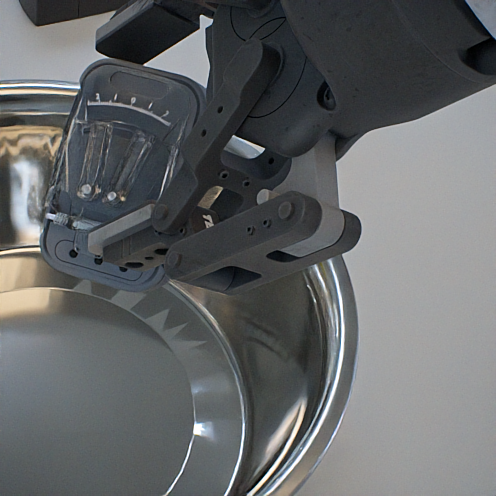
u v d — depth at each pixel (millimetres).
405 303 637
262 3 317
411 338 619
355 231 298
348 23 268
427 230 682
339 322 490
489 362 615
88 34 772
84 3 773
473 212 699
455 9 253
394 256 662
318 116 293
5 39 755
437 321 631
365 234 672
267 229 293
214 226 311
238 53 311
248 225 300
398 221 684
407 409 585
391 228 679
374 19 264
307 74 299
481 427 583
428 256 666
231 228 305
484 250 676
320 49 276
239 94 306
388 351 611
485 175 725
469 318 636
